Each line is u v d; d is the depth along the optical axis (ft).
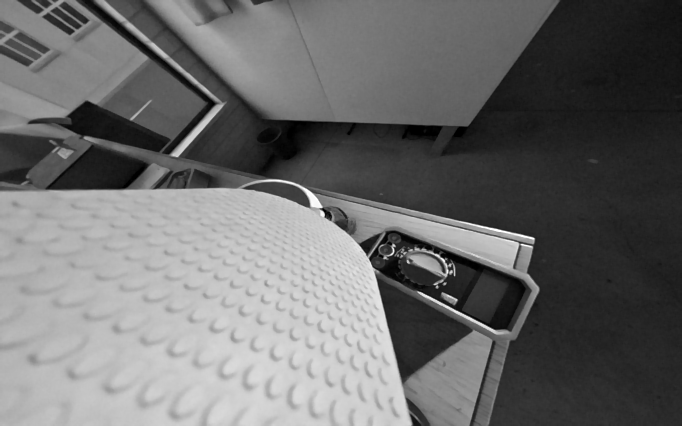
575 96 3.390
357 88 2.603
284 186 0.673
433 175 3.597
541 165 3.078
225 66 3.021
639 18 3.651
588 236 2.523
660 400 1.841
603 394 1.958
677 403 1.806
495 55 1.700
